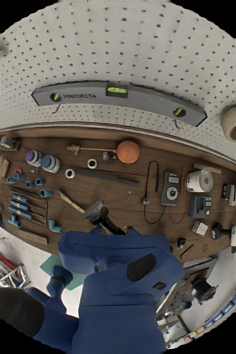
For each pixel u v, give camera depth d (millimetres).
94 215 204
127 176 521
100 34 73
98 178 518
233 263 334
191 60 87
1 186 498
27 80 152
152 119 316
